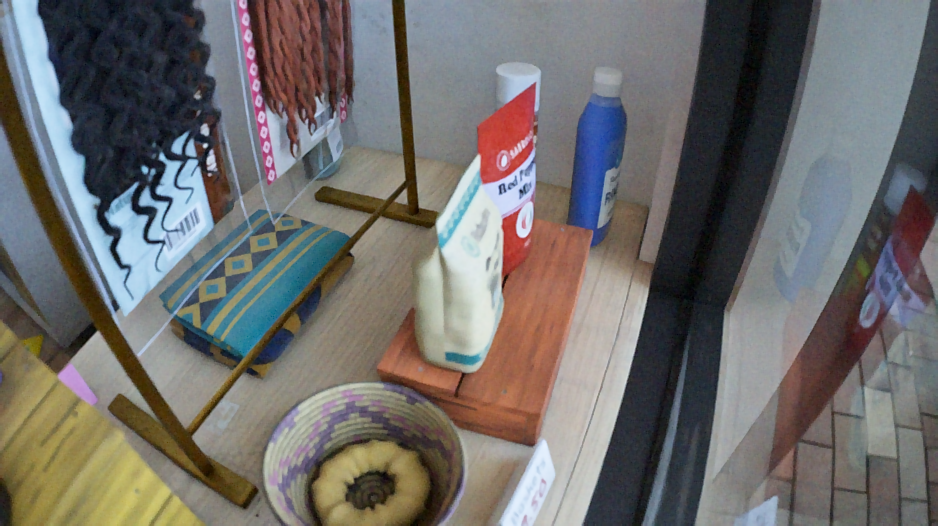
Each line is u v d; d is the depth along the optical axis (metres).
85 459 0.195
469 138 0.752
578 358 0.501
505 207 0.460
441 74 0.705
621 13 0.556
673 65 0.568
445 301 0.373
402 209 0.674
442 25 0.657
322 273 0.506
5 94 0.169
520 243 0.499
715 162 0.451
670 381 0.466
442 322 0.385
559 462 0.415
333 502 0.360
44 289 0.939
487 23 0.632
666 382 0.473
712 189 0.468
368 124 0.808
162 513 0.250
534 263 0.519
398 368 0.423
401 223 0.672
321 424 0.401
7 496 0.164
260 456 0.417
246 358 0.422
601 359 0.499
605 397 0.464
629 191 0.698
